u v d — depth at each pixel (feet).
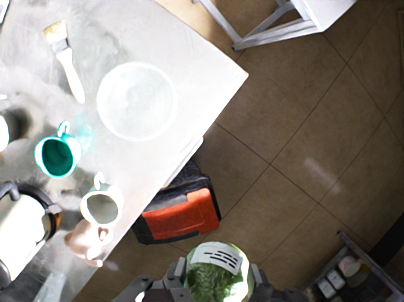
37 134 1.600
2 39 1.342
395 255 7.514
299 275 6.626
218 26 4.095
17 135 1.552
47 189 1.746
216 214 3.621
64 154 1.668
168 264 5.661
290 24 2.152
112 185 1.814
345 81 4.785
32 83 1.482
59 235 1.894
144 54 1.549
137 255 5.442
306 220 5.867
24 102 1.512
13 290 1.690
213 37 4.150
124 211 1.901
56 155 1.623
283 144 5.039
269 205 5.501
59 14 1.367
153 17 1.477
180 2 3.866
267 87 4.590
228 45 4.232
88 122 1.636
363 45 4.569
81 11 1.388
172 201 3.205
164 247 5.463
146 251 5.435
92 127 1.652
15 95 1.484
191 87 1.667
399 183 6.144
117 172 1.787
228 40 4.202
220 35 4.154
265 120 4.804
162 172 1.839
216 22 4.067
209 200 3.313
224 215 5.397
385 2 4.290
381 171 5.819
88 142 1.681
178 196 3.218
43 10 1.337
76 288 2.121
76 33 1.430
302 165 5.287
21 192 1.633
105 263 5.408
